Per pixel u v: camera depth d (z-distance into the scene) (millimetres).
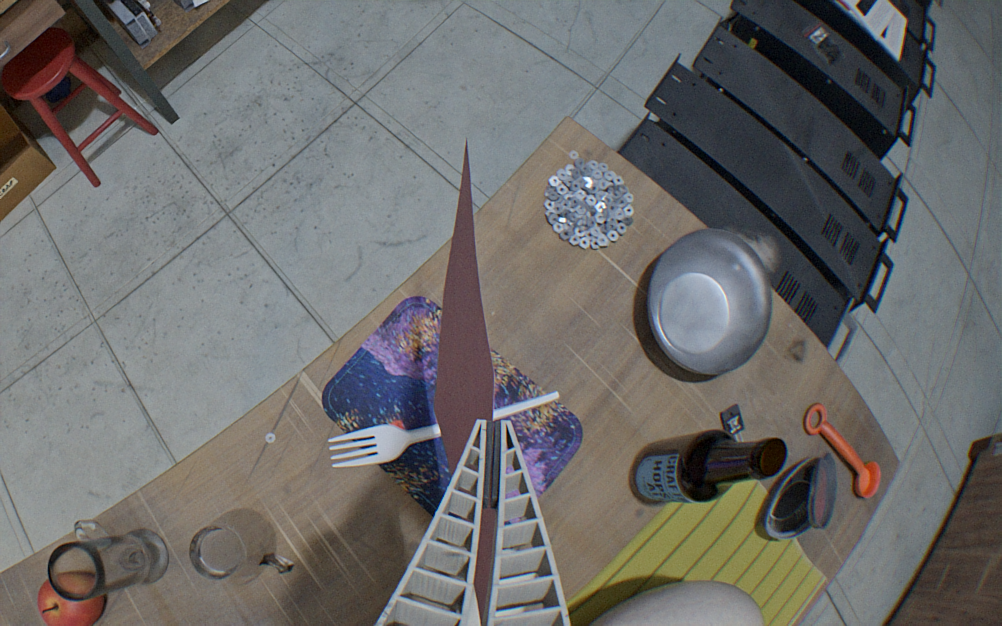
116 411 1428
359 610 381
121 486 1304
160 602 453
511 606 93
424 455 437
